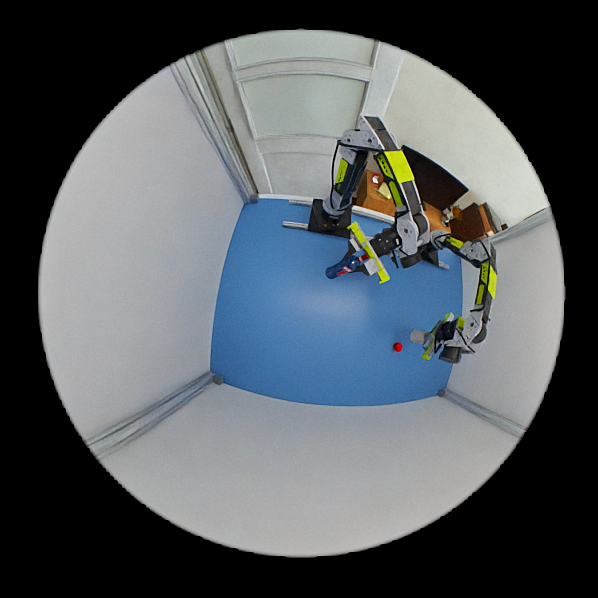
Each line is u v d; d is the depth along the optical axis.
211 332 0.589
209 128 0.204
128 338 0.181
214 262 0.545
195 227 0.384
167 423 0.202
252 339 0.587
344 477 0.169
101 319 0.106
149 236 0.220
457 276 0.590
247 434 0.306
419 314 0.578
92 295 0.083
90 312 0.077
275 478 0.162
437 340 0.330
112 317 0.138
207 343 0.559
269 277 0.611
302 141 0.648
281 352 0.579
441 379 0.532
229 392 0.509
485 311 0.166
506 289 0.240
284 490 0.127
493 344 0.281
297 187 1.154
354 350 0.573
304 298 0.599
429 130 0.347
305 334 0.585
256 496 0.095
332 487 0.139
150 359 0.247
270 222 0.637
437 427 0.267
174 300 0.354
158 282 0.282
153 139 0.088
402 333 0.573
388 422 0.396
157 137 0.094
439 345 0.297
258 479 0.149
